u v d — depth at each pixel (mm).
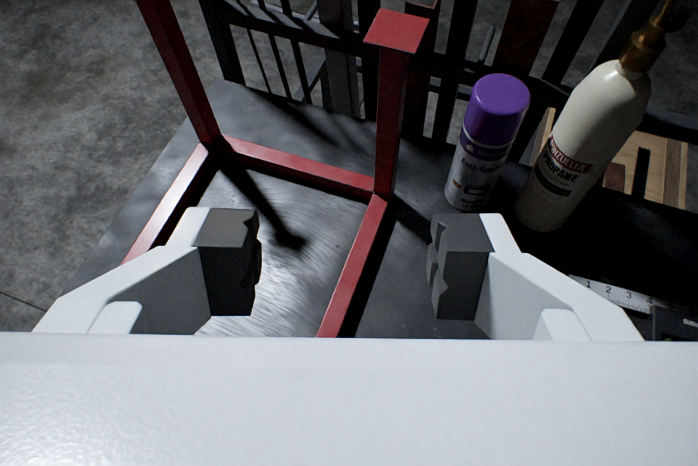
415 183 703
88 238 1672
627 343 60
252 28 714
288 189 698
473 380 53
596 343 60
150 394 50
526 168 716
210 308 97
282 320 602
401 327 598
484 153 564
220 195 693
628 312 607
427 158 725
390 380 53
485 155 567
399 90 485
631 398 52
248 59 2105
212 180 706
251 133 749
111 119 1938
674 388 53
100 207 1734
